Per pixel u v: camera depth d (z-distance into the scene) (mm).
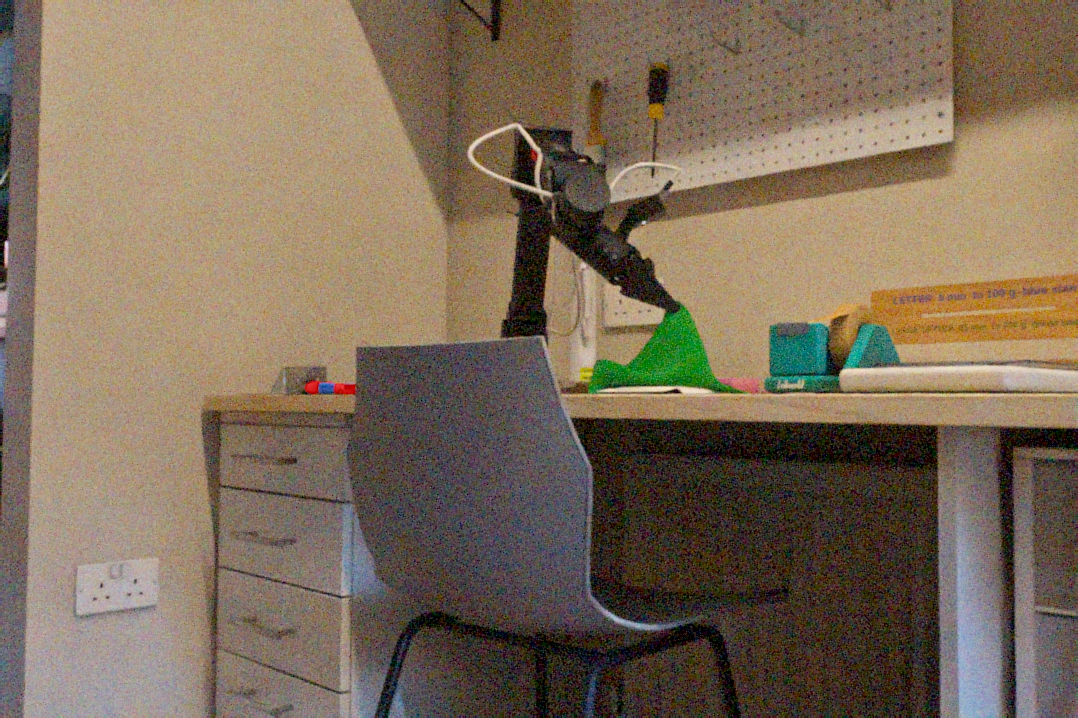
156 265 1891
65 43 1788
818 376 1067
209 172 1969
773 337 1106
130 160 1862
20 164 1820
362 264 2208
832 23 1643
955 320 1306
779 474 1612
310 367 1965
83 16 1811
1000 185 1469
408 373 1247
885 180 1596
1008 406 869
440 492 1233
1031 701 971
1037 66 1438
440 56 2375
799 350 1084
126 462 1842
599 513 2003
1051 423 844
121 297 1844
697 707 1712
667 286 1901
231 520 1898
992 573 988
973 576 958
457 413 1201
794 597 1586
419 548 1275
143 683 1853
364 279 2211
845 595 1530
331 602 1651
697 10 1839
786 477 1603
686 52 1854
